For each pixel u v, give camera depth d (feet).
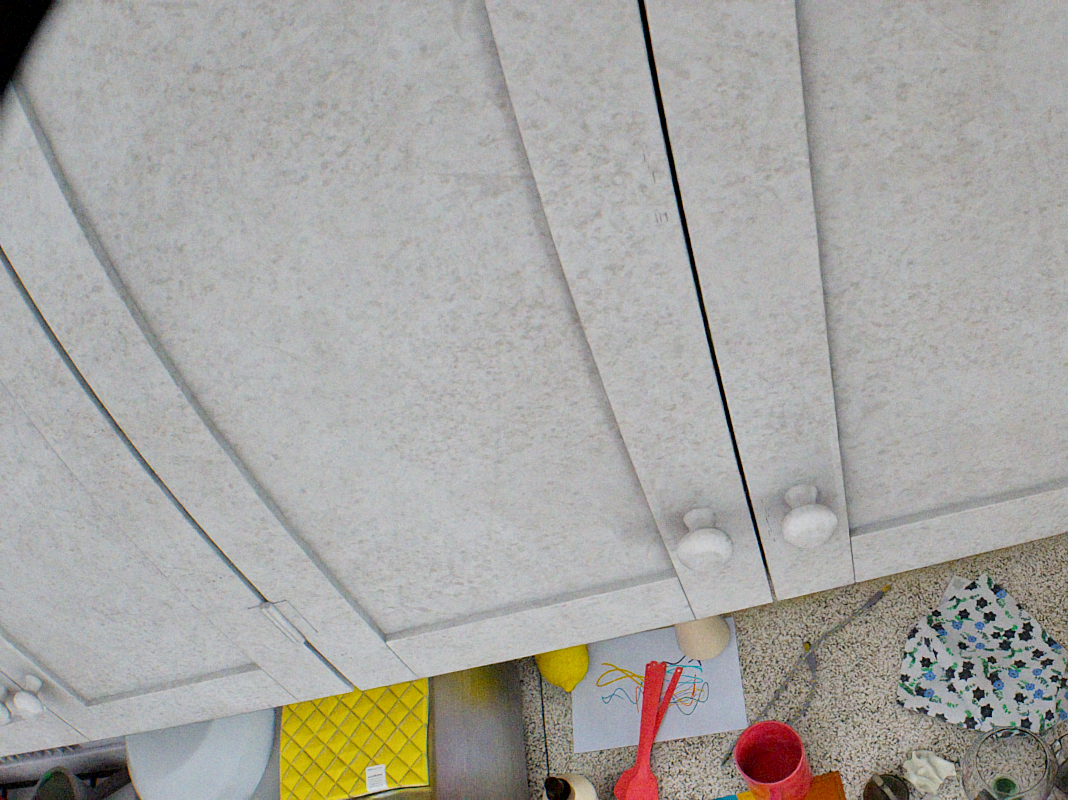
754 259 1.376
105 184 0.842
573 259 1.273
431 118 1.027
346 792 2.456
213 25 0.763
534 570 1.880
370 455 1.473
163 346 1.106
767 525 1.935
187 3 0.716
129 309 1.003
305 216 1.060
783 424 1.699
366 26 0.878
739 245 1.347
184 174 0.908
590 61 1.025
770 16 1.050
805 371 1.605
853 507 2.010
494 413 1.497
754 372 1.572
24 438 1.076
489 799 2.959
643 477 1.707
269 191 1.001
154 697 1.790
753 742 3.434
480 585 1.867
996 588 4.047
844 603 4.027
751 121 1.176
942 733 3.649
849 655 3.872
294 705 2.637
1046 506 2.167
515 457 1.598
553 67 1.013
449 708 2.833
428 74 0.973
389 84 0.960
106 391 1.083
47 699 1.634
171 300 1.052
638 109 1.107
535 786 3.497
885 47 1.158
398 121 1.010
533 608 1.953
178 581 1.504
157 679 1.774
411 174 1.084
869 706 3.728
